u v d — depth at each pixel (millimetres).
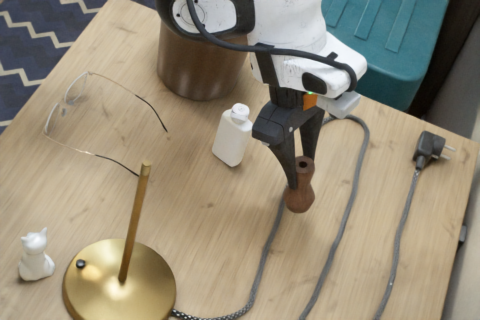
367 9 1603
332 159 1279
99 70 1296
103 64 1306
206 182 1200
